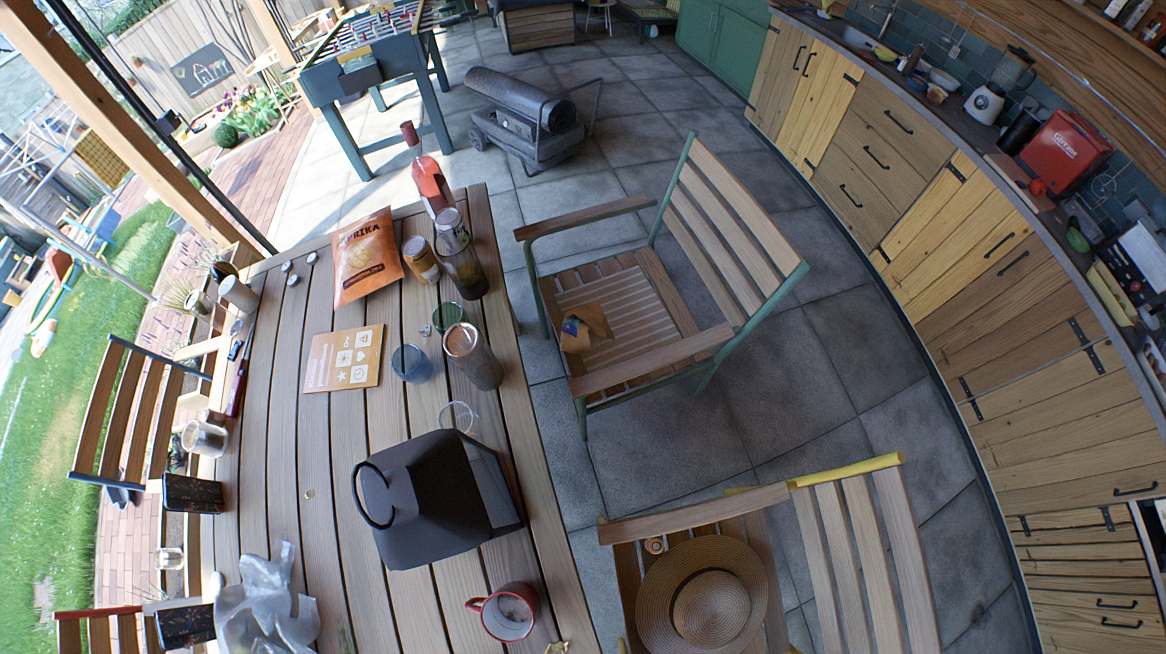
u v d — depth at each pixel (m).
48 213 2.540
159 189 1.033
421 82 1.726
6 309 2.200
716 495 1.226
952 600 0.869
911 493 1.125
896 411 1.303
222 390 0.694
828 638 0.524
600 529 0.626
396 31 1.553
